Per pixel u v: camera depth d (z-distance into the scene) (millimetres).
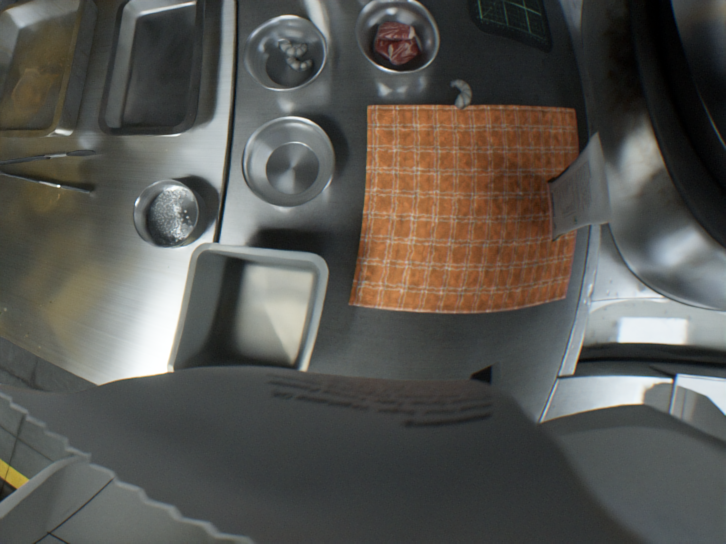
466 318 199
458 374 172
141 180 558
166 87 572
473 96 259
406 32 319
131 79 623
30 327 606
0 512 76
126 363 472
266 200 391
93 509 74
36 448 1322
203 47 549
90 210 604
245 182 413
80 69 684
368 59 342
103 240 569
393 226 303
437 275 247
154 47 610
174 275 475
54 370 1420
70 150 673
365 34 368
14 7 828
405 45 323
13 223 713
